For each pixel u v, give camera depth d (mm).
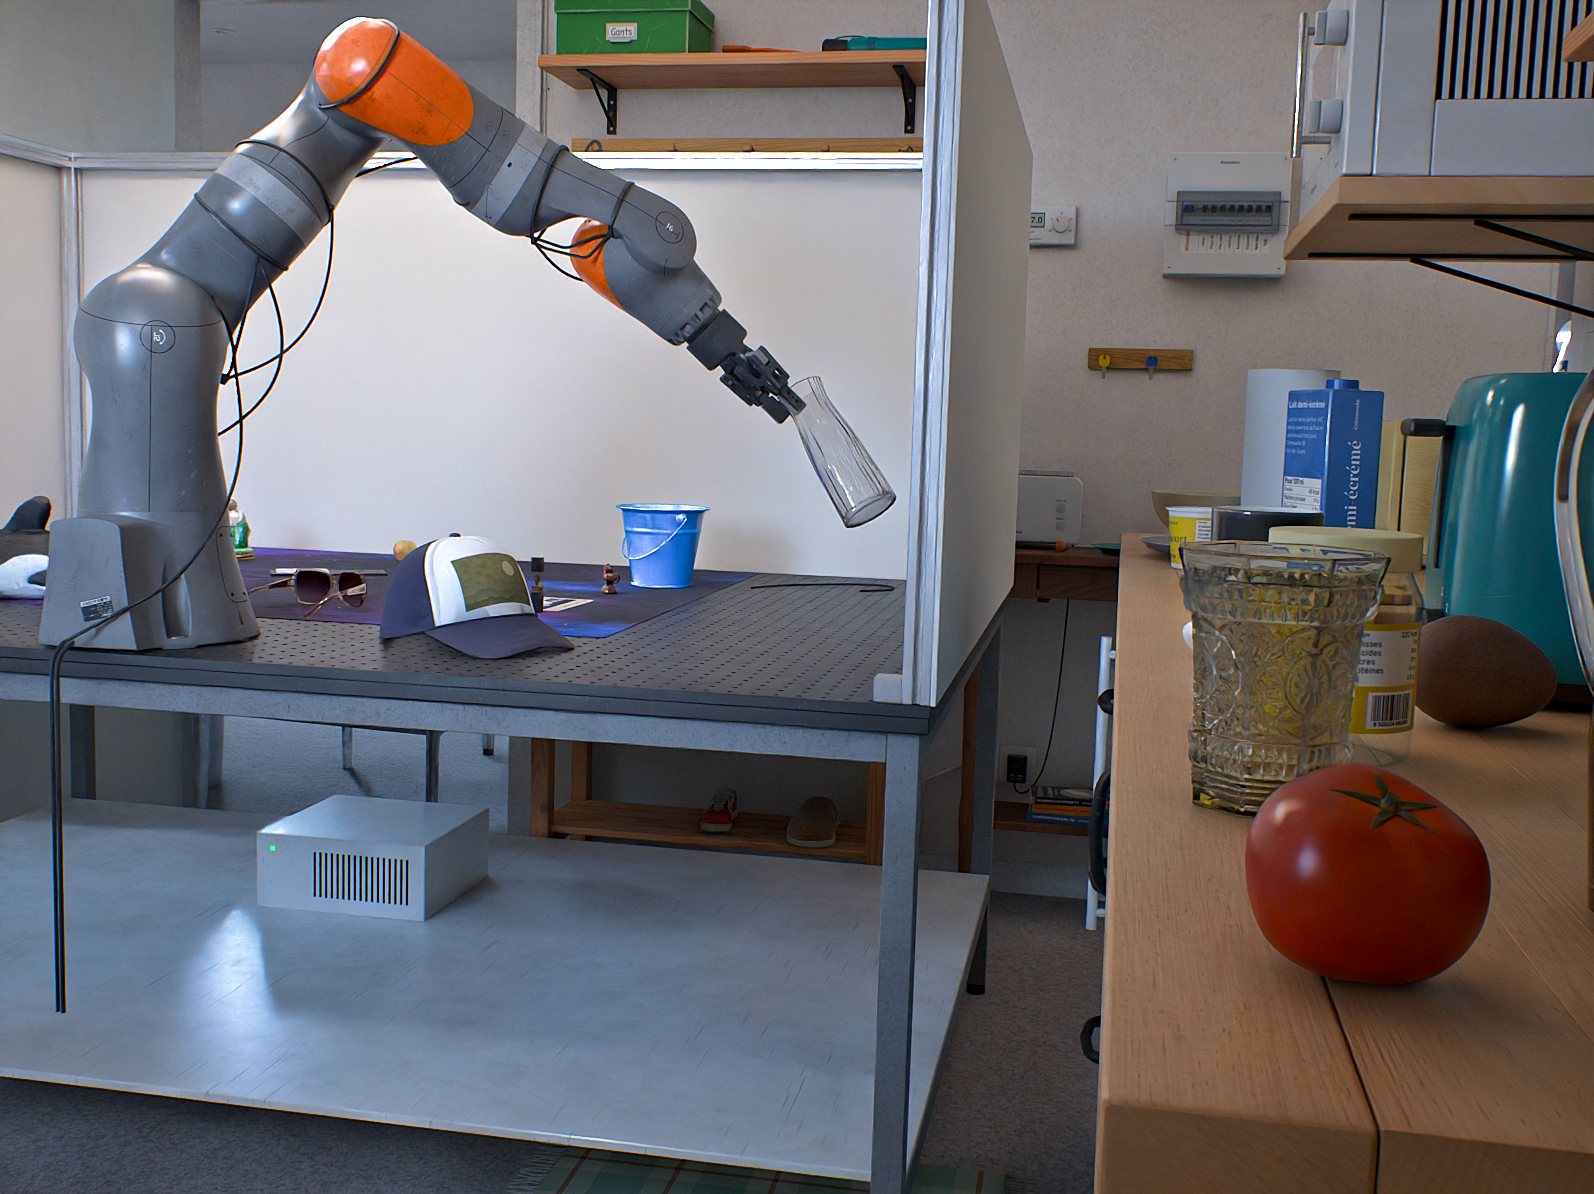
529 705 1736
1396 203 1668
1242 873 554
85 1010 2155
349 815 2731
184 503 1895
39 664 1847
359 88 1907
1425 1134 351
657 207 2062
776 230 2937
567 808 3667
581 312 3023
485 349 3067
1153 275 3436
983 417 2058
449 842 2653
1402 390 3360
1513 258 2092
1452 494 958
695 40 3418
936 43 1583
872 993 2312
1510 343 3310
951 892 2821
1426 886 419
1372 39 1731
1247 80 3359
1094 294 3464
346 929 2520
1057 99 3439
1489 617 914
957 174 1593
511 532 3095
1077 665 3553
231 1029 2105
